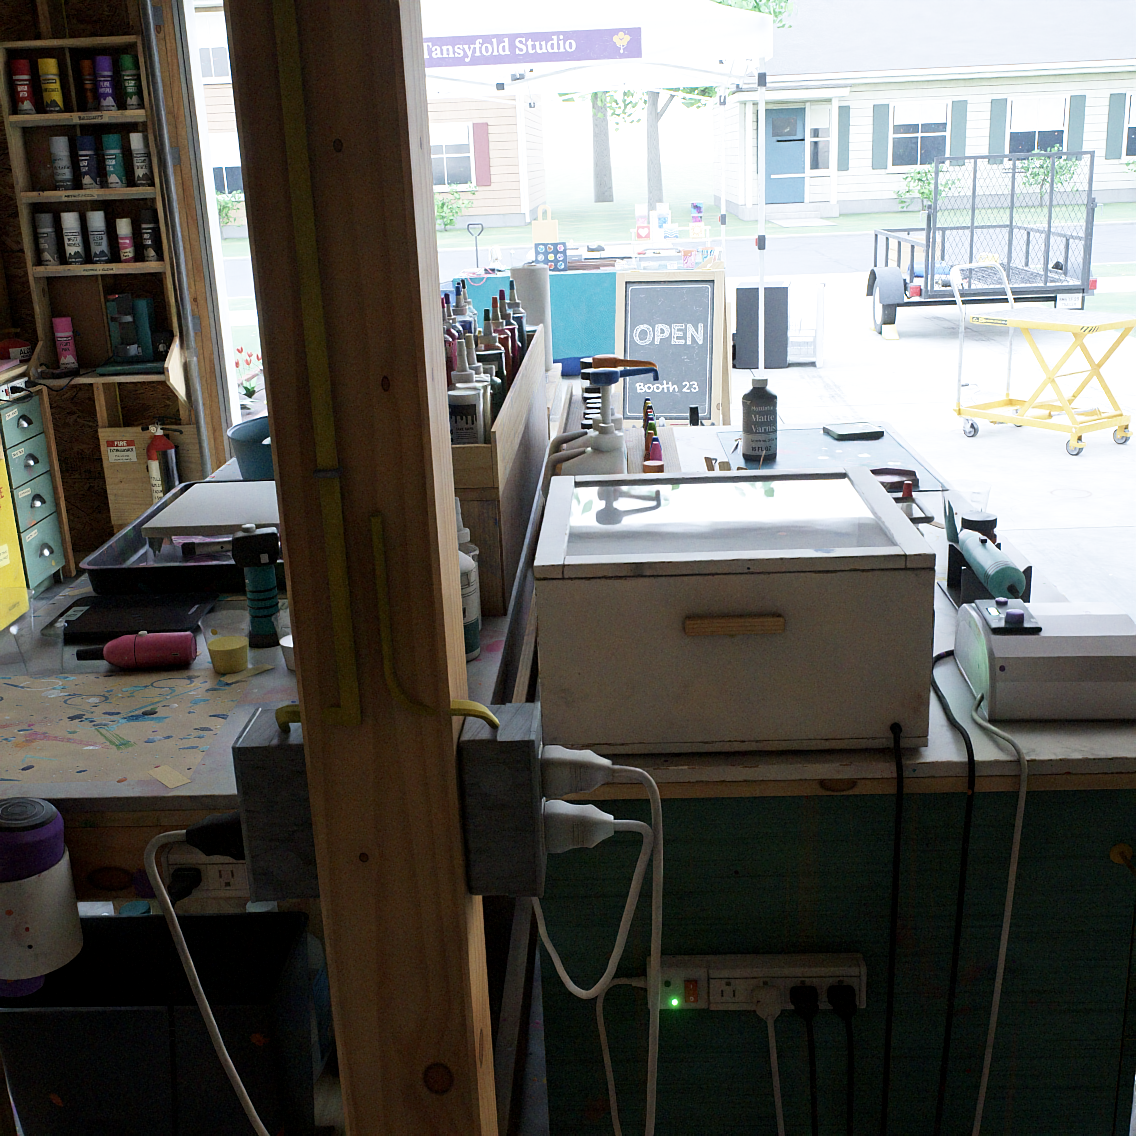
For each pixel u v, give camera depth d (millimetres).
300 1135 1782
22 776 1471
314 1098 1938
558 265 9128
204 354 5046
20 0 4829
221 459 5166
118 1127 1676
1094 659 1439
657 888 891
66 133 4820
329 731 785
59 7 4802
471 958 845
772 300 9329
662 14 7059
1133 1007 1469
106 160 4767
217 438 5142
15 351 4899
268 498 2328
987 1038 1446
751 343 9446
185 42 4713
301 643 769
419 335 716
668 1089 1521
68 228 4839
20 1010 1615
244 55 675
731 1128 1534
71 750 1532
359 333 715
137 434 5128
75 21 4843
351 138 685
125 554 2252
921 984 1468
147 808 1416
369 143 686
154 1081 1649
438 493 757
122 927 1814
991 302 10845
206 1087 1649
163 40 4719
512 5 7388
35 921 1359
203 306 4993
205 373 5069
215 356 5048
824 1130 1530
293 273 707
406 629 764
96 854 1437
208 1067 1638
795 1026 1490
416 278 708
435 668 771
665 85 9676
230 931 1809
